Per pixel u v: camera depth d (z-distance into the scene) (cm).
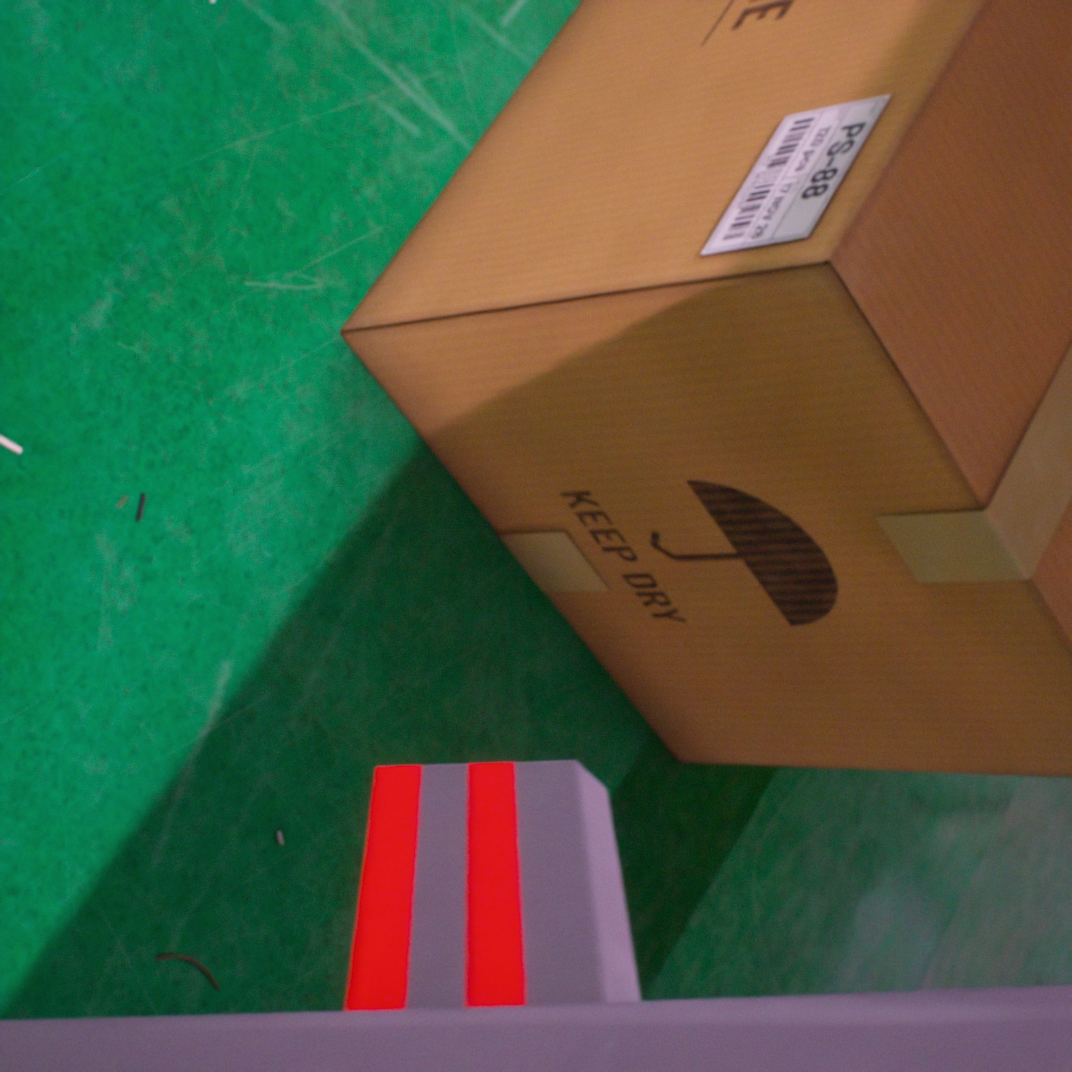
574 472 129.5
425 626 134.2
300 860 127.5
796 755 140.8
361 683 130.8
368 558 131.4
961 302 114.1
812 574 125.9
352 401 130.9
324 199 129.9
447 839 14.6
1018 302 117.4
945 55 114.6
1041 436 118.2
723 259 112.4
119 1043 9.6
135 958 119.9
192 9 124.0
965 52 114.9
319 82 129.9
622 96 131.4
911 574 121.8
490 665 137.6
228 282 125.2
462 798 15.4
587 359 121.1
